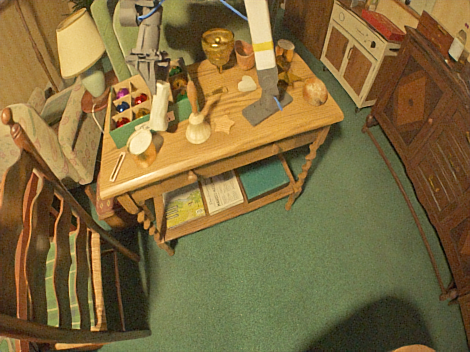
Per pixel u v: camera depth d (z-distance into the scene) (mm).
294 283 1068
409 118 1063
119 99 629
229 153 599
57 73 1748
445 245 846
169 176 628
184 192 1076
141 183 553
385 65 1258
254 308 1014
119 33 603
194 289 1064
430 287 927
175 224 994
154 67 451
